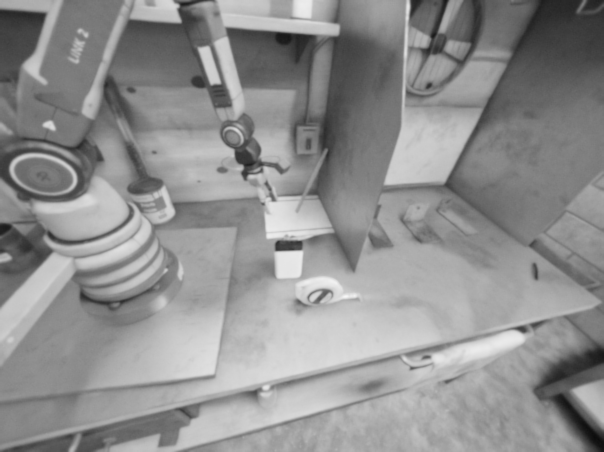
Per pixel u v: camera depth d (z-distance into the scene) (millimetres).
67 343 467
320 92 739
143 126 693
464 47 730
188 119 707
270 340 512
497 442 1045
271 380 454
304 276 652
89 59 293
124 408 407
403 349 516
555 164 709
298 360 484
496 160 878
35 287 350
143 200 709
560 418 1129
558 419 1125
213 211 855
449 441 1037
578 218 1451
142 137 711
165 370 441
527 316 599
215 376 453
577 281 1437
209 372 443
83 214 372
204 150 777
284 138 811
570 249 1502
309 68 681
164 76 627
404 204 973
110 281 441
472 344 582
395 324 559
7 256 577
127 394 422
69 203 363
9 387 407
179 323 512
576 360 1348
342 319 560
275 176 900
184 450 841
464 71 797
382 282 653
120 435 519
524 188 796
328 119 763
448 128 911
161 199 743
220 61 360
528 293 656
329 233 801
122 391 425
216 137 759
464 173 1016
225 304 559
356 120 568
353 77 563
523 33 759
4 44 527
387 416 1092
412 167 998
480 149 935
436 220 899
